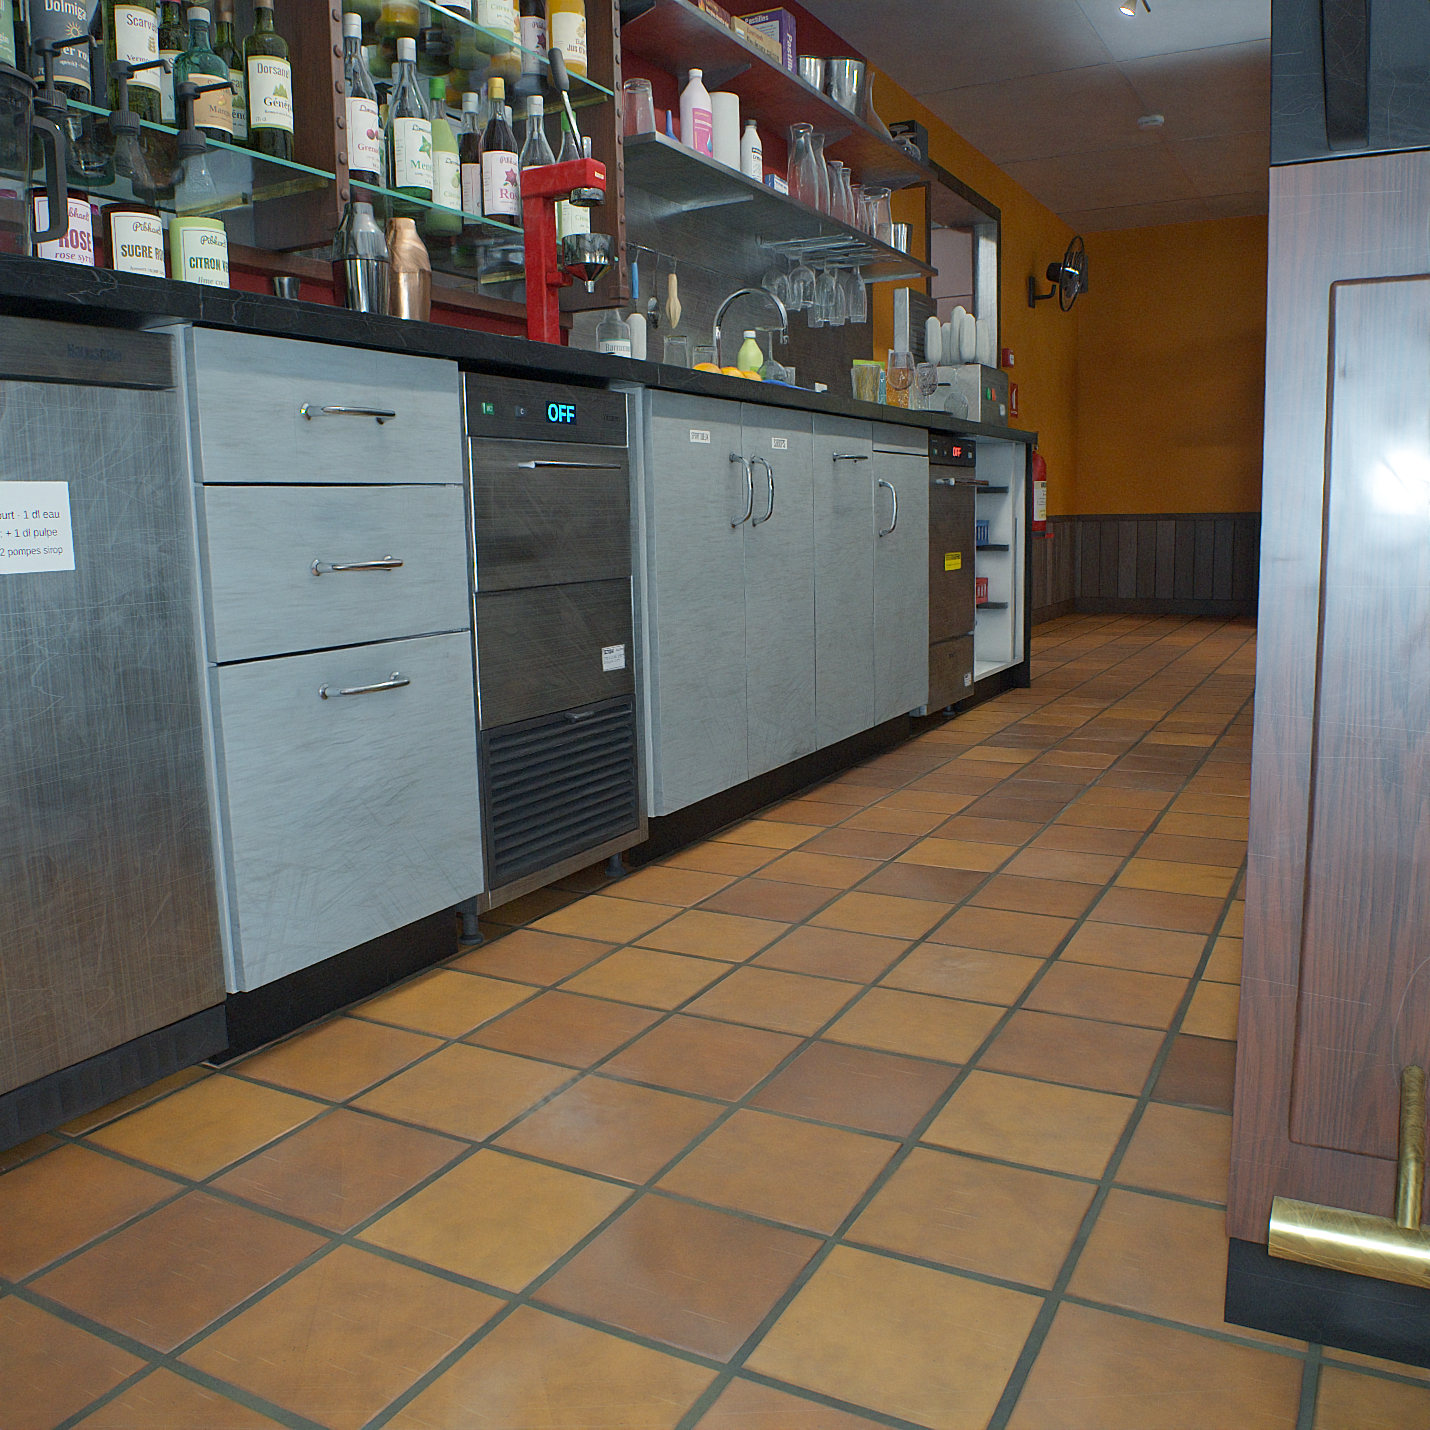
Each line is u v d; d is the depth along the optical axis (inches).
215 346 55.42
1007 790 116.96
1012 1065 58.89
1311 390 33.14
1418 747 32.77
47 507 49.59
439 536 69.34
